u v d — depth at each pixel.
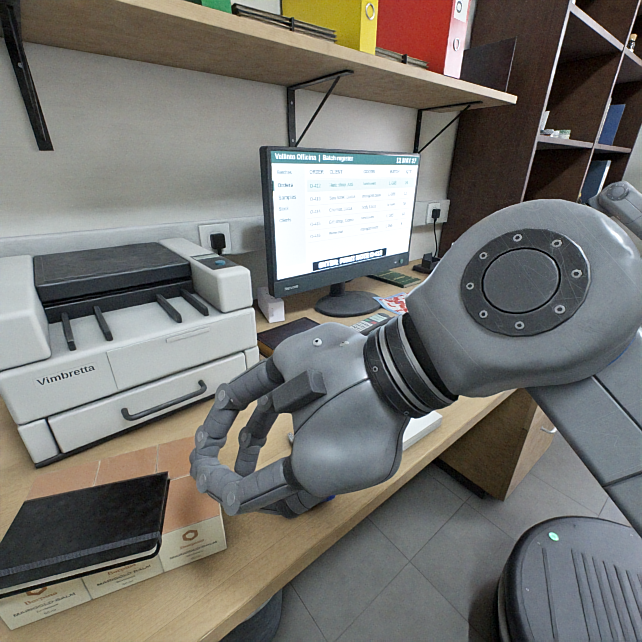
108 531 0.318
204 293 0.621
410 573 1.021
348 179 0.873
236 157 0.913
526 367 0.136
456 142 1.459
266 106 0.917
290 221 0.805
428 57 0.903
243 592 0.338
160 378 0.547
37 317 0.420
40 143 0.660
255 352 0.641
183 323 0.543
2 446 0.511
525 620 0.706
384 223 1.016
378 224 1.001
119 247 0.734
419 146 1.351
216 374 0.597
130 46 0.626
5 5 0.454
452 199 1.540
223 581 0.347
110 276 0.561
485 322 0.146
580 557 0.820
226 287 0.561
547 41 1.134
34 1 0.456
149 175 0.799
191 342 0.549
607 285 0.123
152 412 0.510
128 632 0.308
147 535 0.314
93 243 0.742
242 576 0.351
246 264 1.040
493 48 1.151
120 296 0.587
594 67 1.549
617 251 0.124
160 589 0.340
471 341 0.149
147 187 0.805
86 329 0.521
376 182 0.939
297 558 0.368
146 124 0.762
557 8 1.093
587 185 2.046
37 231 0.706
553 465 1.397
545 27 1.129
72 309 0.549
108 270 0.573
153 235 0.812
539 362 0.133
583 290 0.126
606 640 0.675
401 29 0.943
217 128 0.858
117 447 0.511
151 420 0.552
